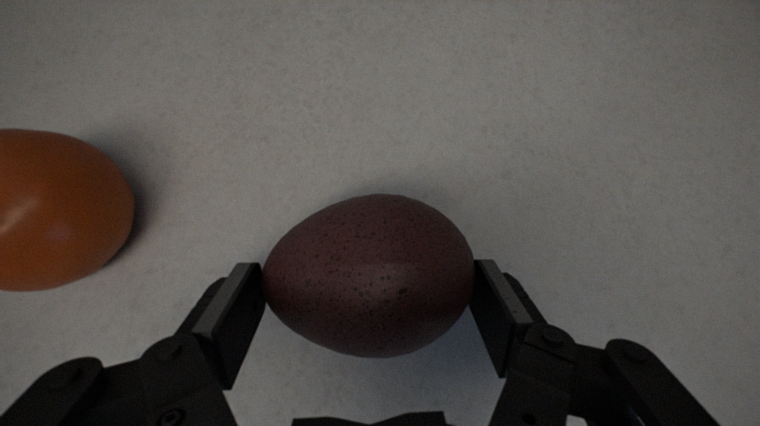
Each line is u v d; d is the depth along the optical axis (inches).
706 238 6.22
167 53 7.04
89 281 6.09
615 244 6.20
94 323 5.95
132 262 6.16
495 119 6.71
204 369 2.97
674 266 6.12
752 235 6.23
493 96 6.82
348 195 6.41
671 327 5.91
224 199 6.40
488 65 6.96
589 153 6.56
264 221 6.31
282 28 7.15
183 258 6.17
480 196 6.40
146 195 6.42
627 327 5.91
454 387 5.72
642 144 6.60
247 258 6.17
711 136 6.63
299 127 6.69
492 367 5.78
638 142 6.61
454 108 6.77
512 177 6.47
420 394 5.70
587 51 7.02
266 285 4.51
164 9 7.25
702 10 7.21
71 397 2.69
